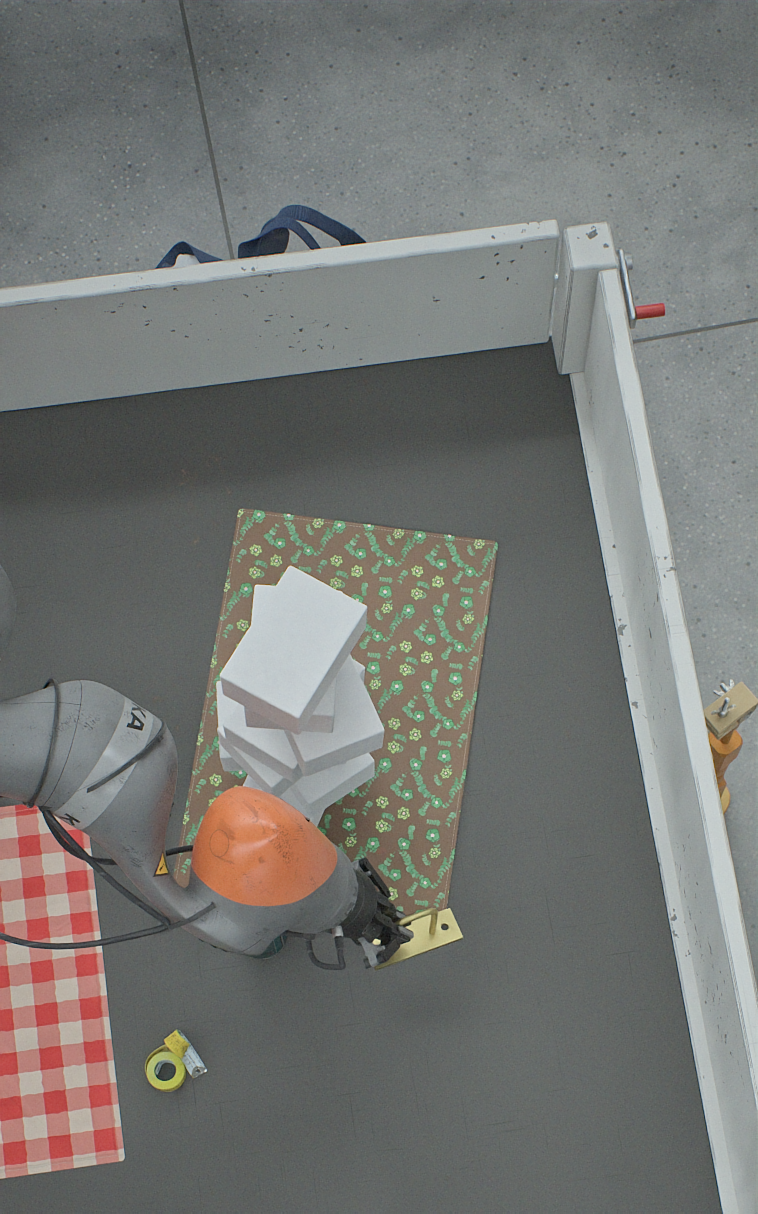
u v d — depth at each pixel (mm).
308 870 2102
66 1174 2457
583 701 2621
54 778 2002
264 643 2189
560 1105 2483
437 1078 2491
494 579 2665
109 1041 2499
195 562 2668
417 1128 2474
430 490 2697
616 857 2566
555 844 2570
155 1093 2484
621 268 2536
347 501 2692
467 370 2744
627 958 2532
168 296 2515
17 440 2712
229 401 2729
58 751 1993
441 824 2572
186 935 2536
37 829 2570
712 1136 2474
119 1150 2464
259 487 2697
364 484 2699
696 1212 2450
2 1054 2494
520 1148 2469
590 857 2566
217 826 2080
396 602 2651
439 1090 2487
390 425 2722
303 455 2709
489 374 2743
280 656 2186
